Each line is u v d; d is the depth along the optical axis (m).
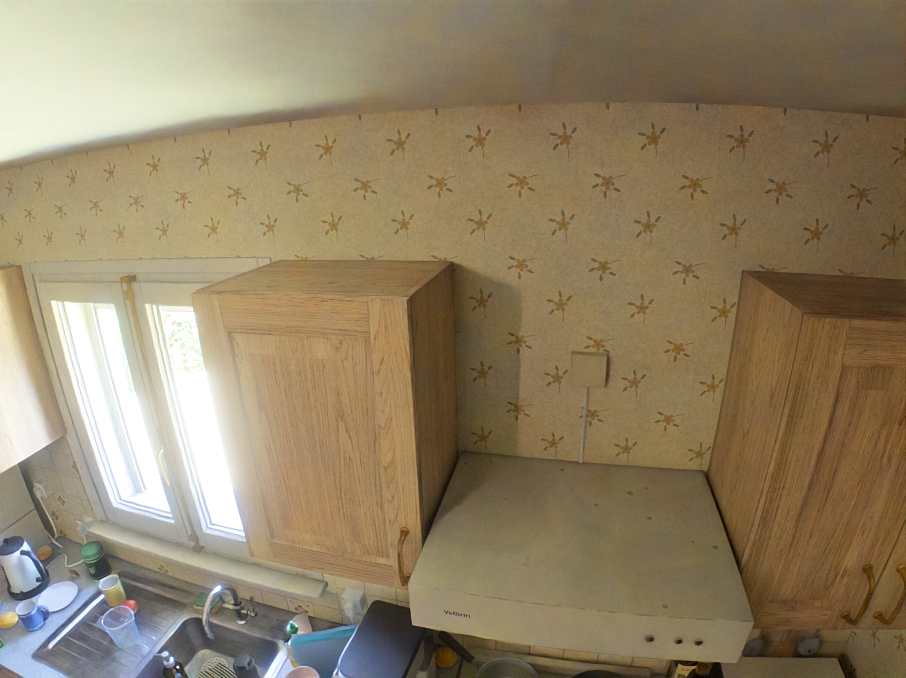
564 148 0.984
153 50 0.391
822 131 0.846
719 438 1.060
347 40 0.437
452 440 1.200
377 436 0.921
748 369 0.909
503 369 1.173
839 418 0.706
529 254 1.072
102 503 1.750
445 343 1.083
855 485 0.727
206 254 1.271
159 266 1.314
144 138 1.133
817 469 0.743
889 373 0.665
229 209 1.211
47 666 1.331
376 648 1.188
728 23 0.365
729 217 0.947
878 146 0.823
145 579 1.767
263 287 0.931
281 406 0.951
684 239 0.983
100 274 1.393
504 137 1.005
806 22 0.334
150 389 1.450
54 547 1.889
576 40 0.456
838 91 0.615
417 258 1.136
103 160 1.260
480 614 0.834
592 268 1.049
